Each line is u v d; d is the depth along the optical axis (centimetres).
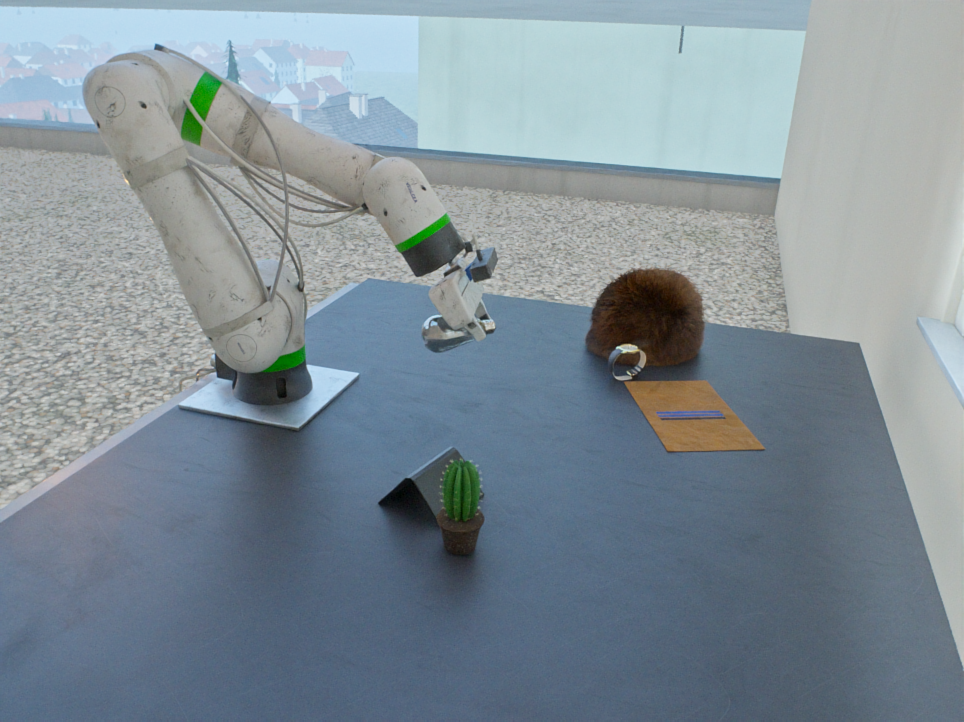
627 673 94.1
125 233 564.2
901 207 205.2
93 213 615.8
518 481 132.5
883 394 194.8
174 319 412.1
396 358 177.9
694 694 91.4
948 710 89.9
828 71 422.0
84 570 108.1
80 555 111.0
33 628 97.6
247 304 129.1
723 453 143.1
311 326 194.3
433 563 112.1
